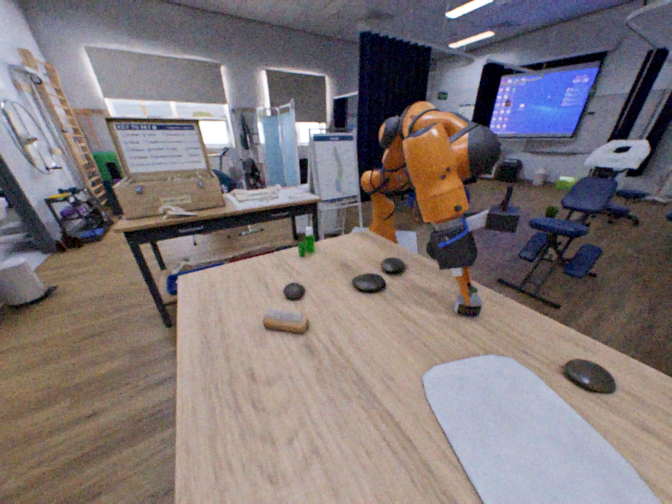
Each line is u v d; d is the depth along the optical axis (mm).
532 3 4657
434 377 382
